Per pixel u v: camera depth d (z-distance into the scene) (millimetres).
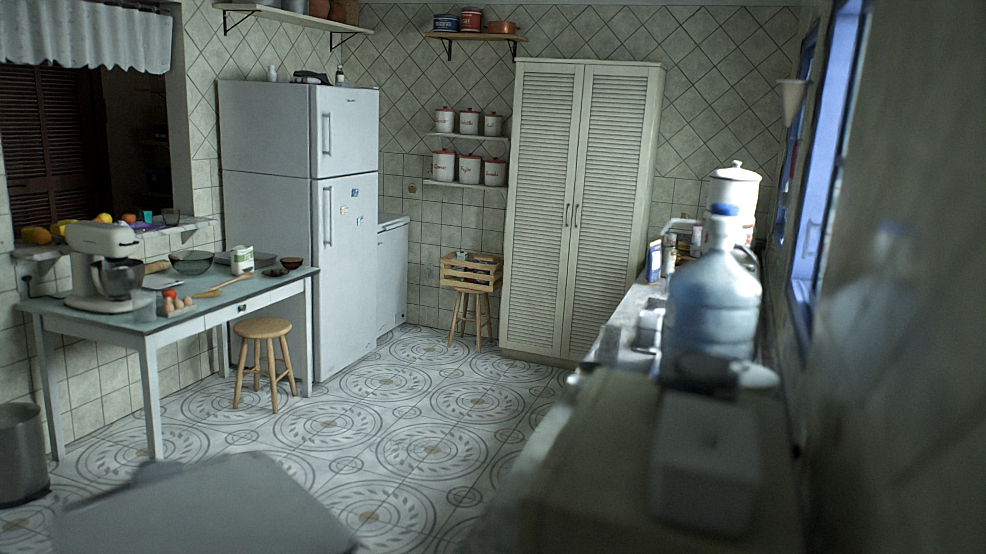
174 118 3587
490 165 4388
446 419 3606
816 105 2237
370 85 4758
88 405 3216
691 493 865
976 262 596
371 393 3867
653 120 3789
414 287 5001
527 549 950
